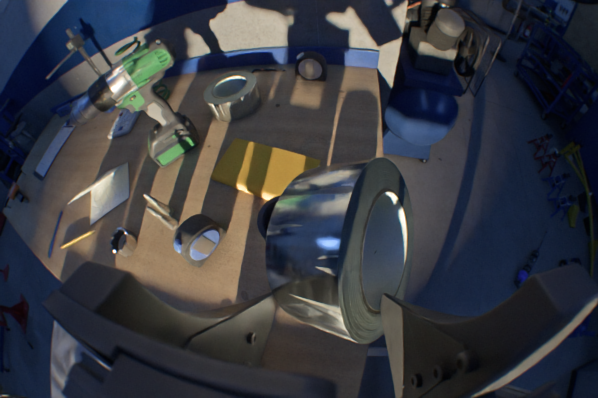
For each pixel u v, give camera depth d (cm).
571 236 88.9
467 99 159.3
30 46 37.0
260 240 32.6
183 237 27.0
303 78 47.2
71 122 23.9
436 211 120.2
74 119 23.5
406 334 7.9
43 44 39.0
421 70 82.8
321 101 44.0
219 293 29.8
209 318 6.3
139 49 23.6
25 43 34.4
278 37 46.6
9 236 173.3
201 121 46.4
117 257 34.2
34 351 95.4
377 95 43.3
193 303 29.4
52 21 31.6
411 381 5.9
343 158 37.1
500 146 133.5
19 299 123.0
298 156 36.5
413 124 93.2
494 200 116.2
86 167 48.1
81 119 24.2
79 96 68.9
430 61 76.7
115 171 43.8
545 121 139.5
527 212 107.2
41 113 83.5
